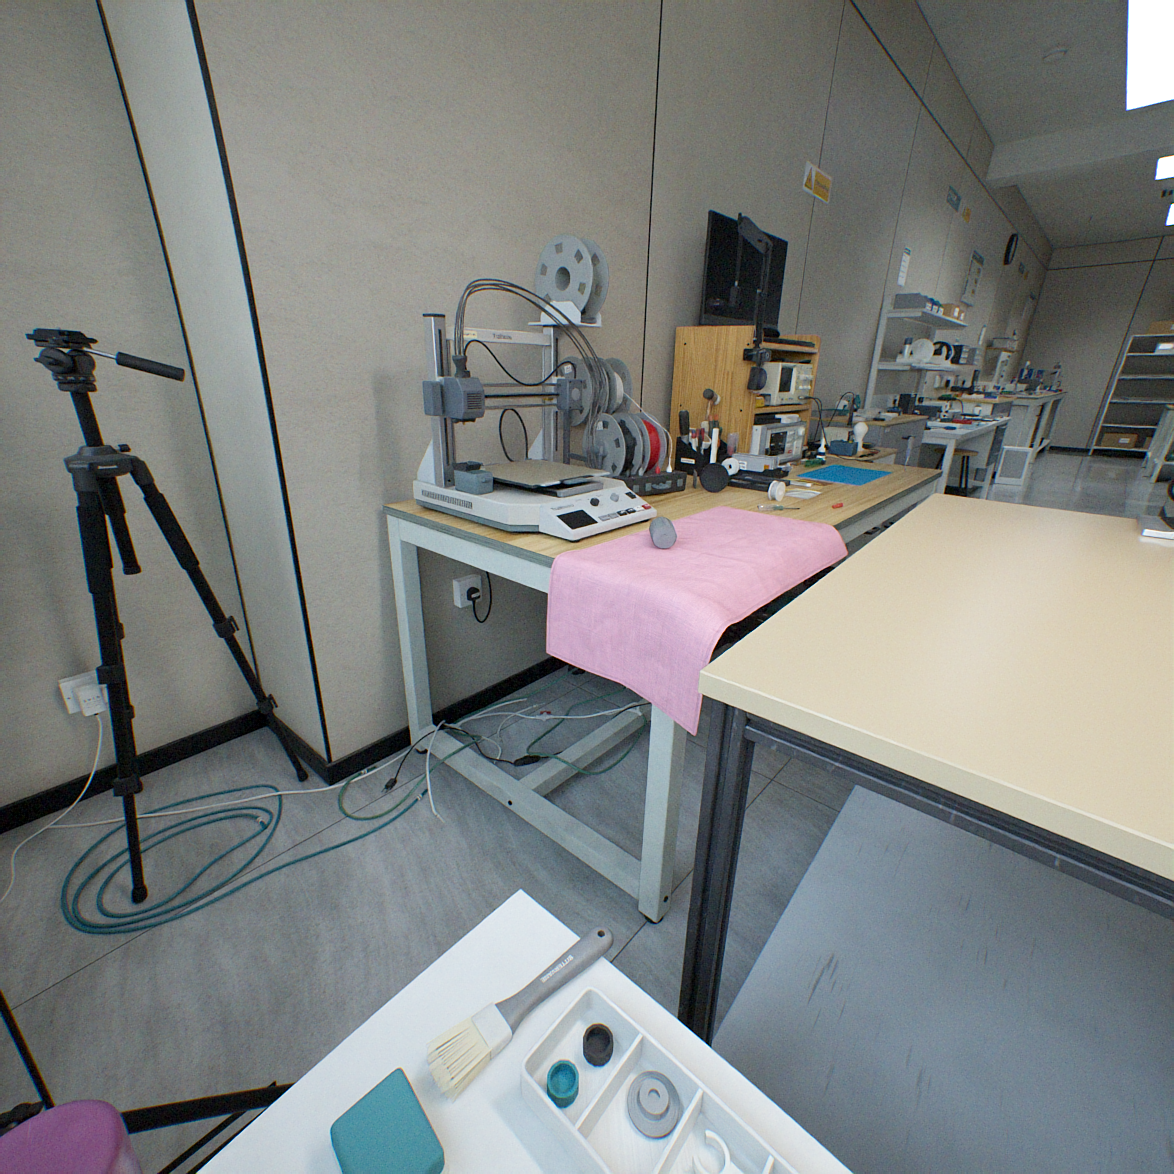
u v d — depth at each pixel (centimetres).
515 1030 43.1
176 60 109.0
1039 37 346.2
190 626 160.3
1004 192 567.7
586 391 168.0
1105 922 100.9
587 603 105.5
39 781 144.7
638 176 189.8
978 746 40.0
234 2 105.1
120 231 130.8
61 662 141.6
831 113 275.2
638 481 159.5
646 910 120.9
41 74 118.4
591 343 192.8
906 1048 80.8
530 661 210.0
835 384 366.1
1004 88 402.5
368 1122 36.7
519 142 153.6
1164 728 43.0
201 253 125.2
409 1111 37.2
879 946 94.4
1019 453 619.0
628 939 118.7
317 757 159.3
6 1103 93.5
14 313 122.3
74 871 131.2
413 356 146.0
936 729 41.7
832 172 291.2
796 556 120.9
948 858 111.9
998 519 103.6
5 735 137.9
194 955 113.7
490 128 146.4
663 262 210.2
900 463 334.5
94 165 125.8
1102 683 48.9
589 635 107.4
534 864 135.7
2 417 124.5
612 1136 37.8
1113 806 35.0
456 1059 40.6
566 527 117.9
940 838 116.6
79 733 147.9
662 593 95.4
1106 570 77.7
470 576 176.9
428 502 139.6
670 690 97.0
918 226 408.5
